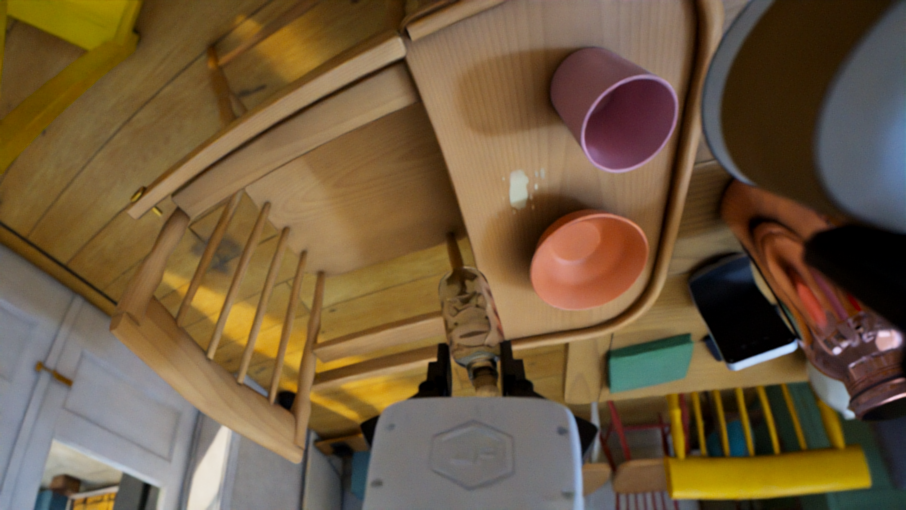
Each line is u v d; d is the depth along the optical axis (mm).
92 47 473
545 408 150
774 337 204
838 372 127
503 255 331
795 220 130
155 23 498
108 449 1547
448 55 167
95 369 1515
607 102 155
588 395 548
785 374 323
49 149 794
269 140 273
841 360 121
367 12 451
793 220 131
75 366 1421
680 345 357
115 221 1074
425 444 168
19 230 1080
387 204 476
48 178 890
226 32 521
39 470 1294
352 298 1335
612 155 159
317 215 518
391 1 271
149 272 334
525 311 396
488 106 194
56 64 563
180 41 540
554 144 204
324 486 2493
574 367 496
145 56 570
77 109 688
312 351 589
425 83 191
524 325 418
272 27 428
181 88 653
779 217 140
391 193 456
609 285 285
